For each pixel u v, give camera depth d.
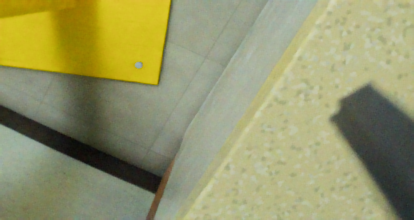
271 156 0.262
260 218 0.274
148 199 1.134
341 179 0.264
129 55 1.161
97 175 1.133
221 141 0.523
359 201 0.268
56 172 1.058
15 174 0.970
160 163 1.256
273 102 0.253
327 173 0.263
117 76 1.179
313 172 0.264
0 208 0.838
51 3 0.899
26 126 1.188
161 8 1.122
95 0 1.124
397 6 0.234
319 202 0.269
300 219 0.273
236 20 1.134
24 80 1.209
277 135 0.258
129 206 1.064
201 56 1.165
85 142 1.251
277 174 0.265
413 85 0.246
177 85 1.190
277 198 0.270
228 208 0.273
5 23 1.153
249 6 1.122
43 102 1.224
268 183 0.267
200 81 1.184
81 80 1.200
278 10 0.744
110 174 1.165
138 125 1.228
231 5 1.123
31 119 1.239
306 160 0.262
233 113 0.560
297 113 0.254
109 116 1.225
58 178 1.038
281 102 0.253
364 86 0.058
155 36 1.144
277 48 0.525
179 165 0.818
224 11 1.129
